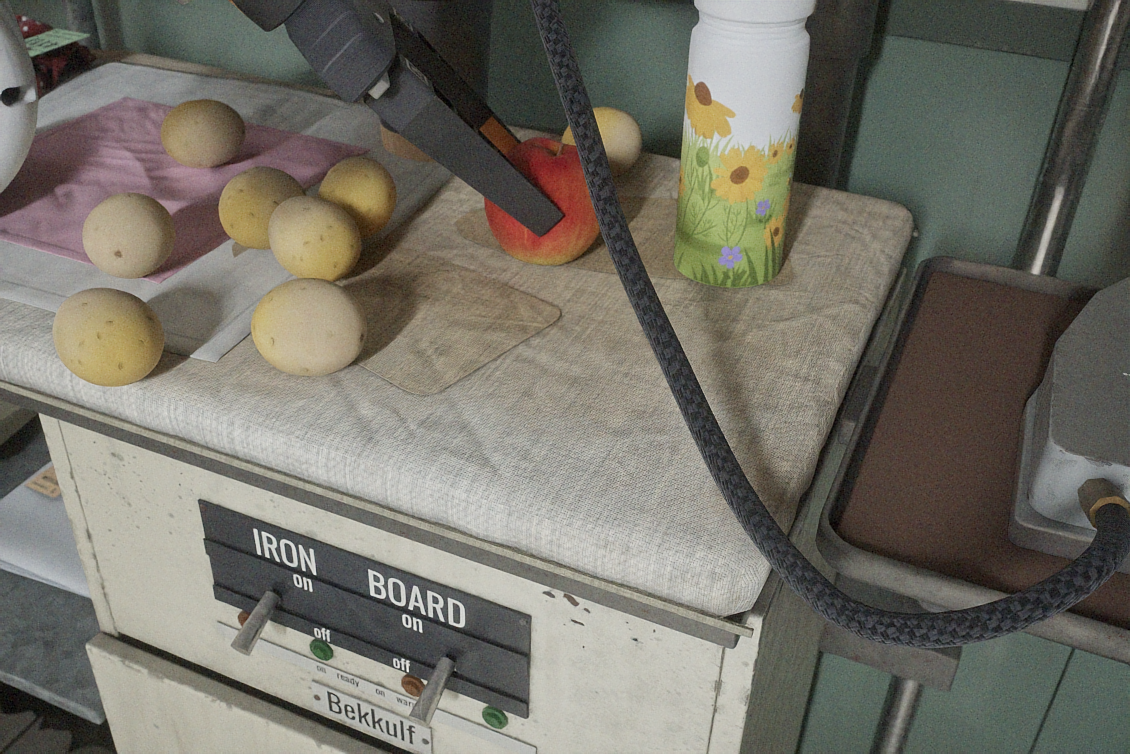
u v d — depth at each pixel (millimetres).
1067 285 673
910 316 657
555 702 572
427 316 593
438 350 566
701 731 537
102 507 654
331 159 759
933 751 1163
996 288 678
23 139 371
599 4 899
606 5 897
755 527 434
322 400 529
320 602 609
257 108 835
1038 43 779
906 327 647
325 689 651
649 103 925
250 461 530
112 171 733
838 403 559
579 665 549
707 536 458
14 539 867
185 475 604
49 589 846
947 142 841
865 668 1143
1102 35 679
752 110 570
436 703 569
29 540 868
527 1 923
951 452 541
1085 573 381
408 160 763
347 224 602
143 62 916
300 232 589
